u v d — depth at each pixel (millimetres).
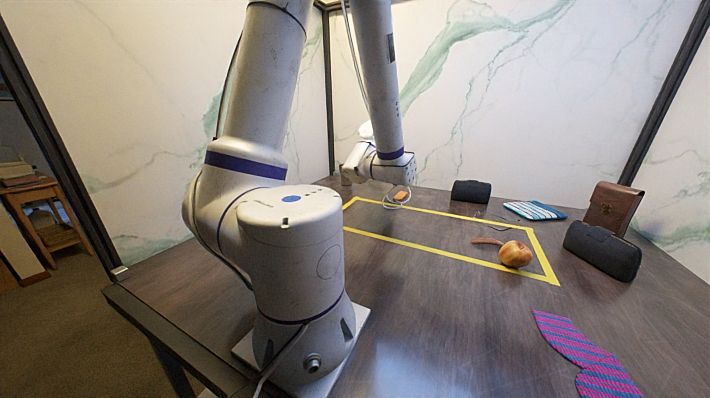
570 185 996
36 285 1784
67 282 1813
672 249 680
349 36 557
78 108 514
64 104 495
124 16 555
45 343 1339
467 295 539
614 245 581
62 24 476
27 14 439
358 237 786
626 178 888
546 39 878
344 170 761
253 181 408
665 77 780
